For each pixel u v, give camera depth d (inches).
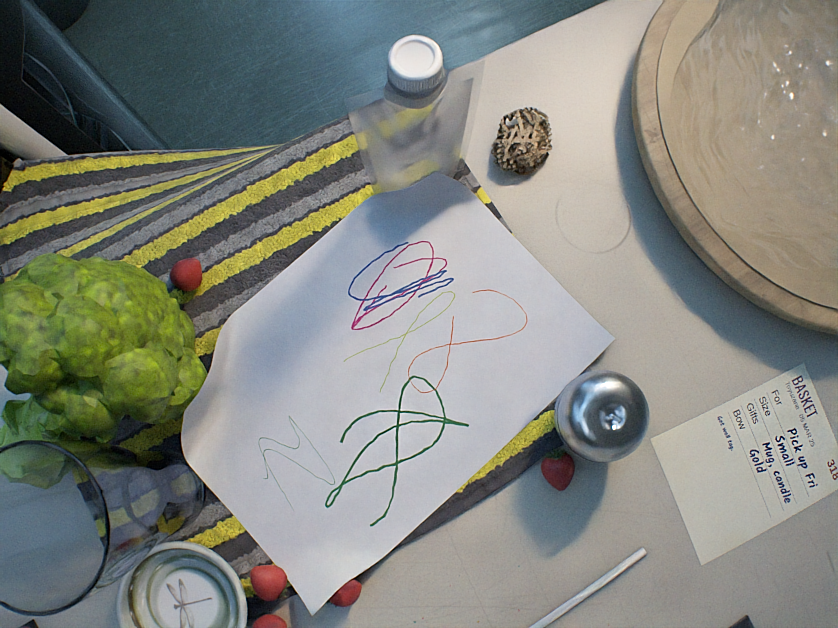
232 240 17.63
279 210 17.80
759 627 15.43
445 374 16.78
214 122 57.19
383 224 17.61
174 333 14.20
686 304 17.34
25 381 11.43
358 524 15.99
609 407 14.17
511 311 17.12
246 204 17.81
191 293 17.32
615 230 17.80
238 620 14.78
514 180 18.13
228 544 15.92
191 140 56.84
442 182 16.62
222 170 20.02
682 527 16.07
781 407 16.68
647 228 17.81
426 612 15.71
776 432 16.54
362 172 18.02
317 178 17.98
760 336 17.12
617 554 15.95
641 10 19.37
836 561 15.74
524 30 58.99
